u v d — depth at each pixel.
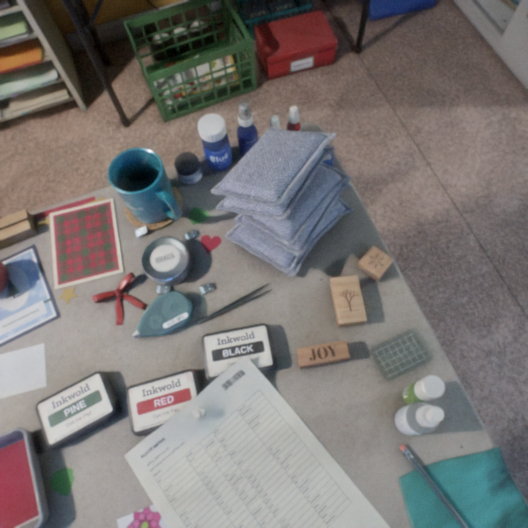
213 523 0.544
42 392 0.617
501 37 1.760
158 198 0.660
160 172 0.637
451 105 1.727
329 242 0.693
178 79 1.798
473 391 1.298
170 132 1.729
